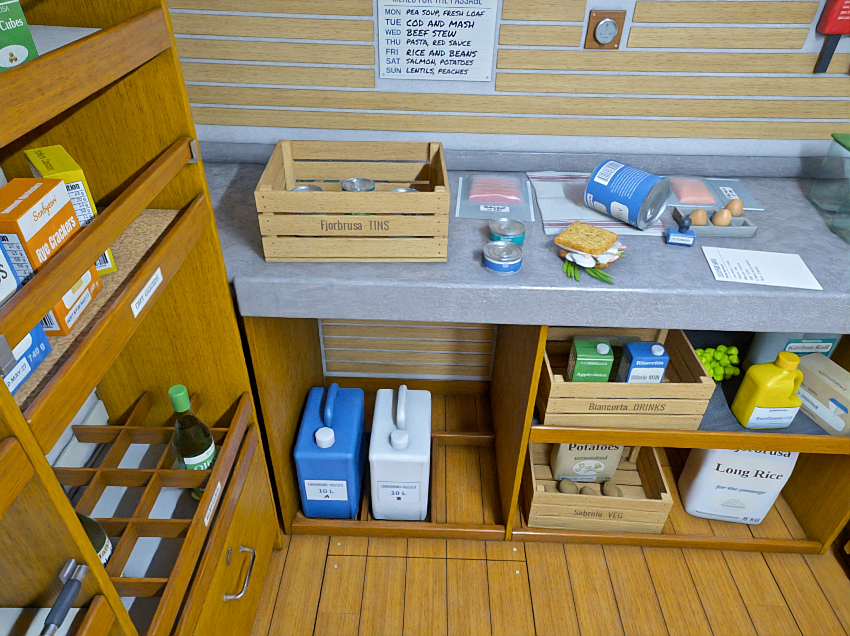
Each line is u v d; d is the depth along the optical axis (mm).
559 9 1490
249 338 1333
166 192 1072
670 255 1354
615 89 1601
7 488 592
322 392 1850
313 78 1599
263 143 1712
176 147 962
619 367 1548
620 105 1625
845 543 1810
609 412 1488
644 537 1753
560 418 1499
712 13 1492
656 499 1817
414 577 1681
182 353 1298
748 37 1523
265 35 1539
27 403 686
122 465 1360
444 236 1286
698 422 1513
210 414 1410
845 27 1471
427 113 1651
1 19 665
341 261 1299
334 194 1205
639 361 1464
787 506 1910
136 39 815
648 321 1228
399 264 1297
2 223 687
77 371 698
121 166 1045
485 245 1298
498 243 1314
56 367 736
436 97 1621
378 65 1579
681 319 1223
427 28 1519
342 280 1189
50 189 755
